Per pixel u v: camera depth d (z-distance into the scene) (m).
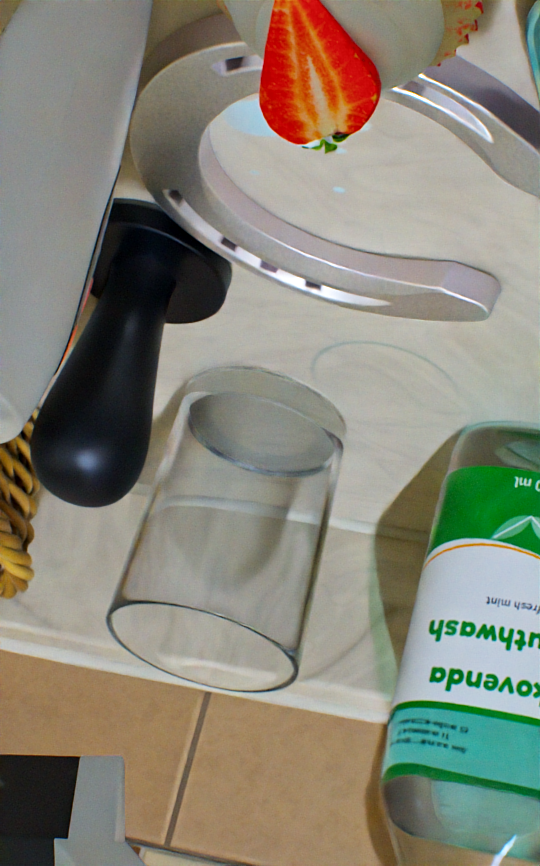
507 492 0.656
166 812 0.752
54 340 0.407
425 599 0.651
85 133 0.420
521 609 0.634
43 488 0.812
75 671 0.788
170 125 0.558
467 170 0.558
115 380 0.600
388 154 0.561
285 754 0.756
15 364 0.397
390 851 0.729
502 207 0.569
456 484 0.668
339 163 0.572
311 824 0.740
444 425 0.691
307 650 0.756
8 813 0.199
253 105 0.557
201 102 0.545
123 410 0.597
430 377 0.665
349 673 0.748
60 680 0.787
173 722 0.770
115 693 0.780
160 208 0.614
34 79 0.420
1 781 0.204
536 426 0.675
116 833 0.199
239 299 0.654
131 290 0.620
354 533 0.777
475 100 0.514
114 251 0.628
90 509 0.803
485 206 0.571
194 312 0.648
